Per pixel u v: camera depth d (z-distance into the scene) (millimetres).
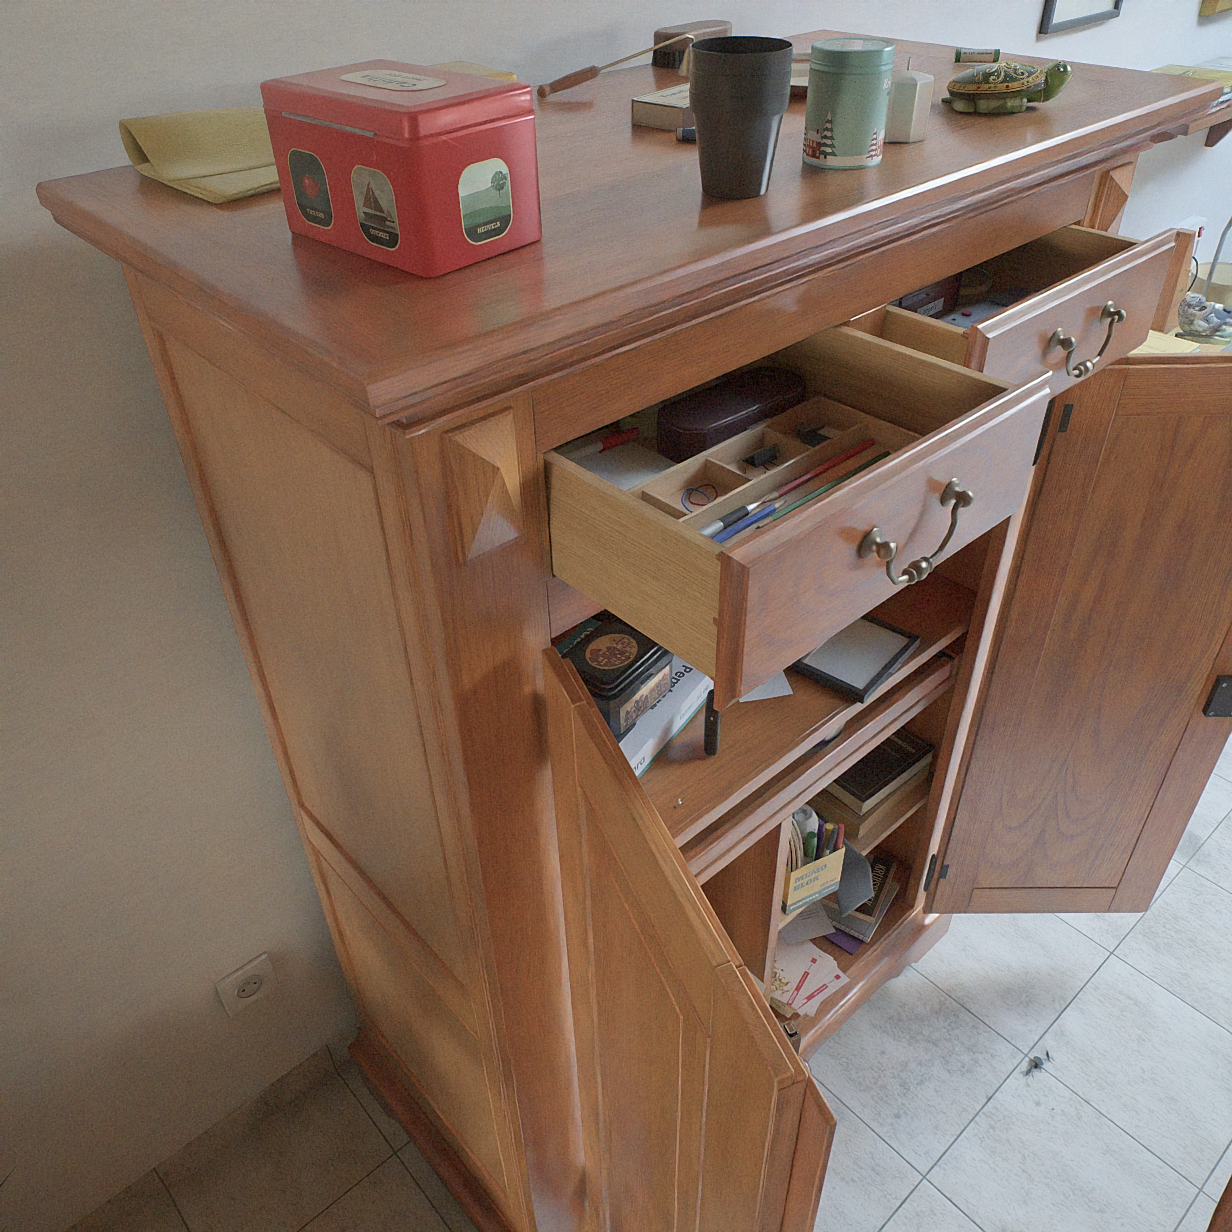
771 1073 536
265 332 630
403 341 590
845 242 792
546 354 640
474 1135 1428
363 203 676
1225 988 1913
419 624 772
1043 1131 1713
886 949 1844
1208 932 2009
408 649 813
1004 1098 1758
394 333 600
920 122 914
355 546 821
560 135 973
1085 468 1305
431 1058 1428
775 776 1365
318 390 731
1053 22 1887
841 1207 1626
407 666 829
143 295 941
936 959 1975
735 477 852
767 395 929
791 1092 546
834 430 920
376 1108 1768
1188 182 2613
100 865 1307
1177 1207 1615
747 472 886
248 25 992
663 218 763
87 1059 1437
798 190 812
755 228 739
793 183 828
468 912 986
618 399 763
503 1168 1352
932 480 732
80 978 1366
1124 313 1011
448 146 637
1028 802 1684
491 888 934
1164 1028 1853
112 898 1343
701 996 625
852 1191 1645
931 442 720
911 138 918
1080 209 1116
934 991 1921
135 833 1322
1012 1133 1711
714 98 747
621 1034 895
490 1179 1451
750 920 1543
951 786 1704
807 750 1392
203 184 833
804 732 1321
